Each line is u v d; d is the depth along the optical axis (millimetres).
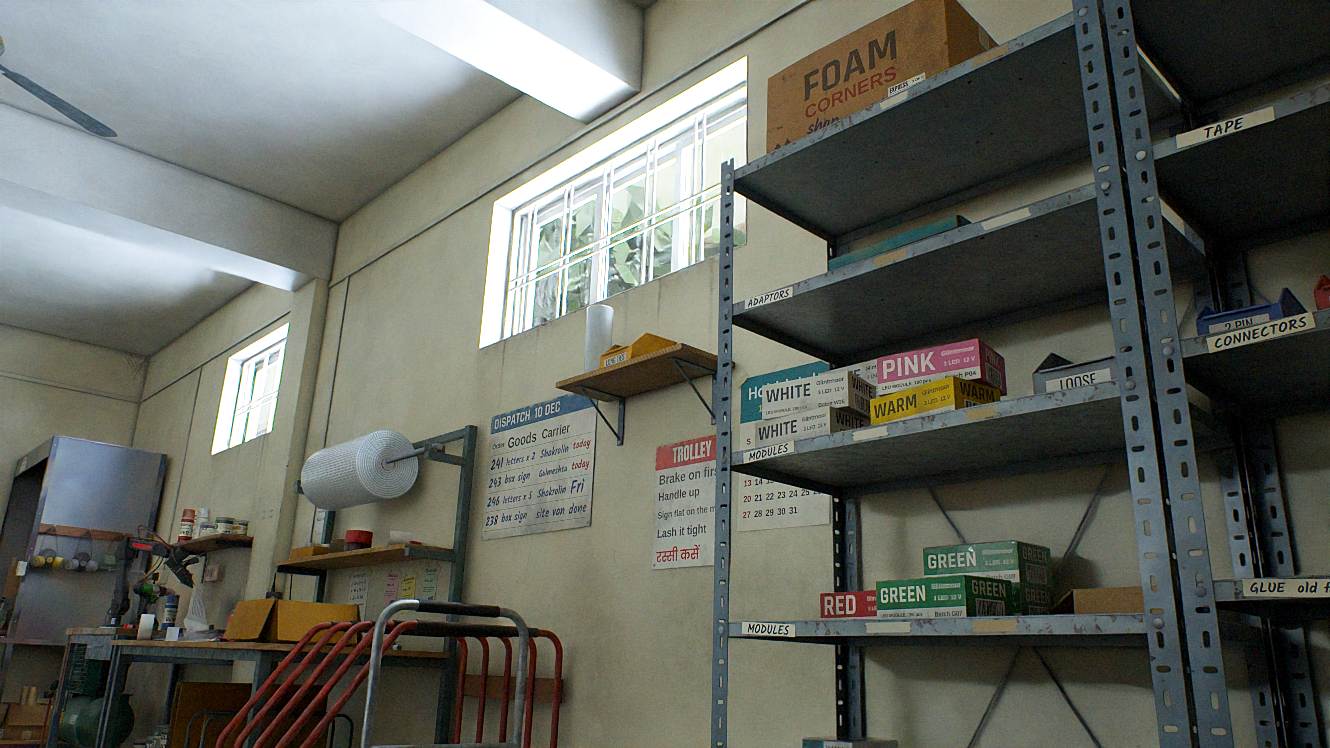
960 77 1759
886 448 1831
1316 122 1342
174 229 4471
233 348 5962
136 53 3694
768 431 1943
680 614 2539
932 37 1854
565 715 2787
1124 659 1695
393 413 4081
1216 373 1453
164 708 5370
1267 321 1246
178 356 6894
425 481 3734
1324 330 1264
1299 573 1528
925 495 2076
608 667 2699
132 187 4372
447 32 2981
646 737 2524
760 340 2559
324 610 2997
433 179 4342
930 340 2137
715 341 2689
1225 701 1177
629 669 2633
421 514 3696
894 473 2050
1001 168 2066
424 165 4453
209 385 6158
